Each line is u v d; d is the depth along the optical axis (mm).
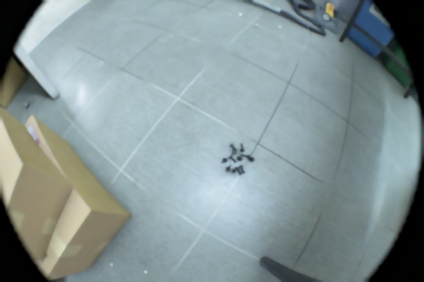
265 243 540
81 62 855
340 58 914
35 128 403
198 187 614
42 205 254
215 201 597
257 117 720
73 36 985
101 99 747
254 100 751
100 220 389
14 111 735
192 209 585
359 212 562
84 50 899
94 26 1010
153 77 792
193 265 510
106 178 614
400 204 550
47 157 362
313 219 566
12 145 204
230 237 550
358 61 930
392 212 540
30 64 503
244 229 560
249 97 756
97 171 623
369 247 490
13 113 729
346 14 1095
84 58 867
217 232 557
